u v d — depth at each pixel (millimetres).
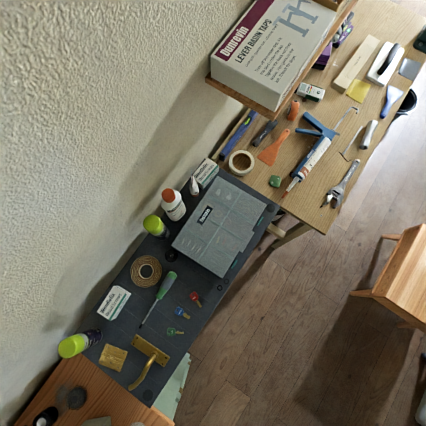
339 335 1725
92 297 891
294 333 1728
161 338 842
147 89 513
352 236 1881
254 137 1155
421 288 1420
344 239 1876
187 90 650
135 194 731
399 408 1623
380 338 1720
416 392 1644
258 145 1146
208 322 1745
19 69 295
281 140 1134
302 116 1169
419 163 2016
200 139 927
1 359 611
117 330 847
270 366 1681
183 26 497
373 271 1823
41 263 535
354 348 1706
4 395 733
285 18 648
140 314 859
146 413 878
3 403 757
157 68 502
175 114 668
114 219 707
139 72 466
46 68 320
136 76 465
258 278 1813
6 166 348
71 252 612
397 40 1283
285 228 1896
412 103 1953
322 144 1089
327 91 1212
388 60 1166
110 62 398
